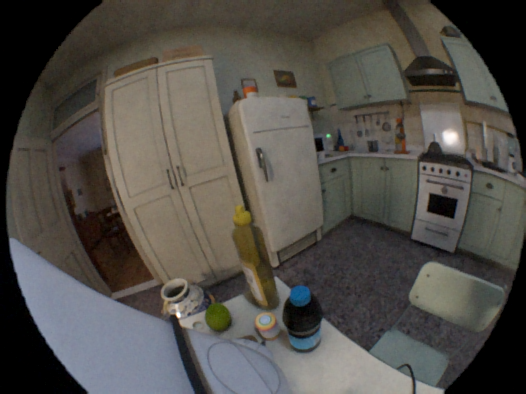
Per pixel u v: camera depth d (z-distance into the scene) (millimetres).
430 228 978
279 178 1188
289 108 1113
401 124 1087
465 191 579
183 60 804
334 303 968
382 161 1334
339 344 197
